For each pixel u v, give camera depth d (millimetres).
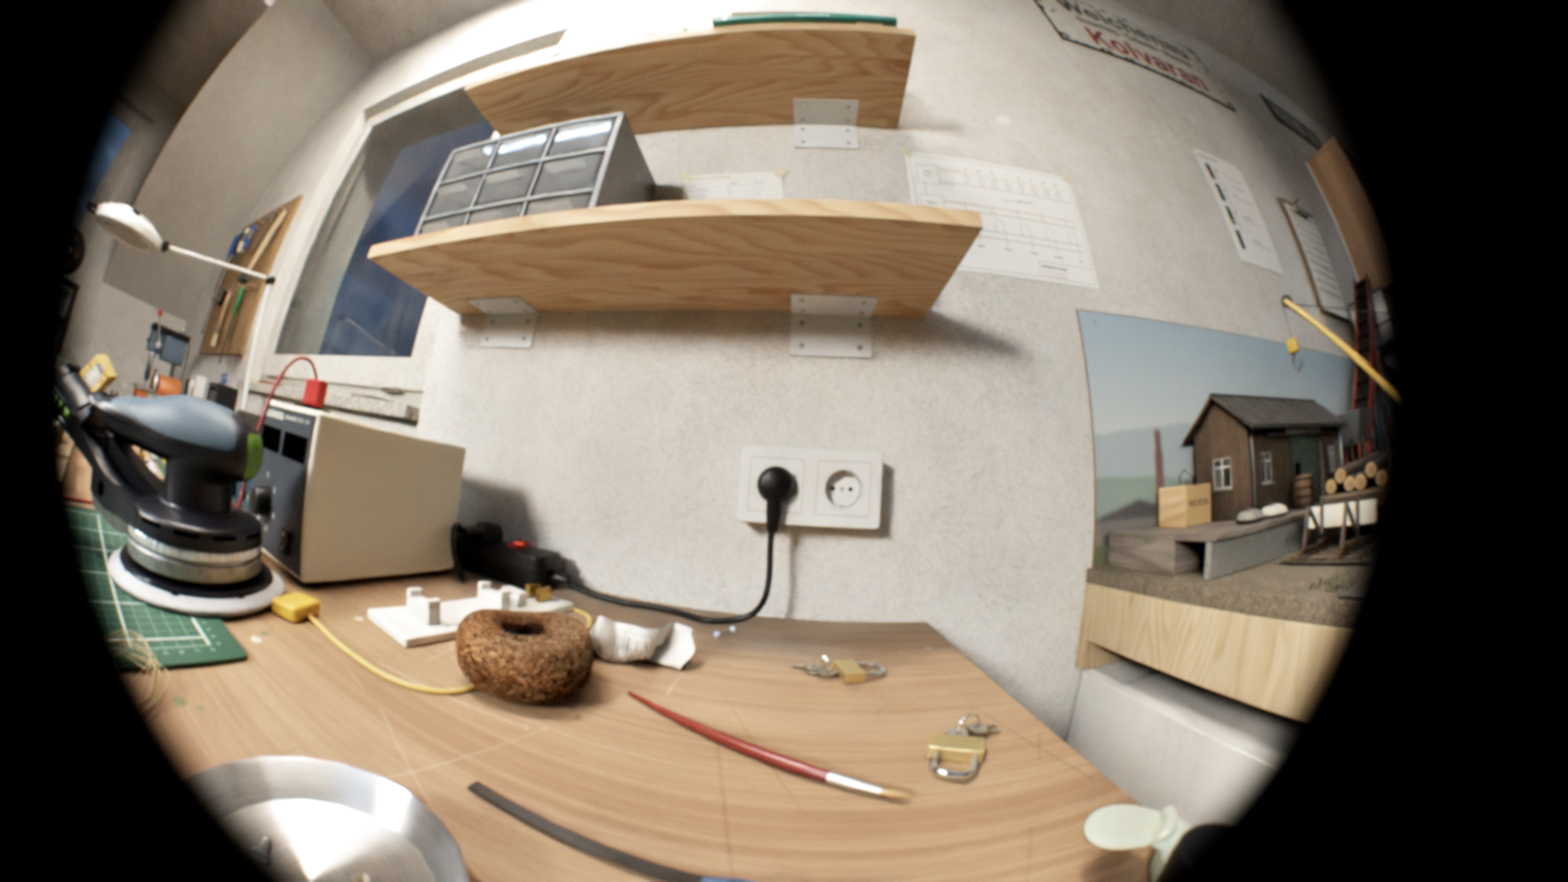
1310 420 233
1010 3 674
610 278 474
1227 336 404
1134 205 494
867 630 385
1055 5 657
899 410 478
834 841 99
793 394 503
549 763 135
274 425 256
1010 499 429
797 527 461
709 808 121
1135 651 257
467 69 927
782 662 300
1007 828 86
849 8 705
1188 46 590
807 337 514
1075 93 572
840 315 515
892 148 580
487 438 549
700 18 754
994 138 563
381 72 1063
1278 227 417
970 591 409
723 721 200
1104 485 403
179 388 632
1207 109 522
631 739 170
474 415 562
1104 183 513
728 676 267
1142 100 550
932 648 318
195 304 1024
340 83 1067
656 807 118
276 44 723
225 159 837
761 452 450
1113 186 509
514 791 109
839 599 432
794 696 237
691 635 285
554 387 552
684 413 516
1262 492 246
